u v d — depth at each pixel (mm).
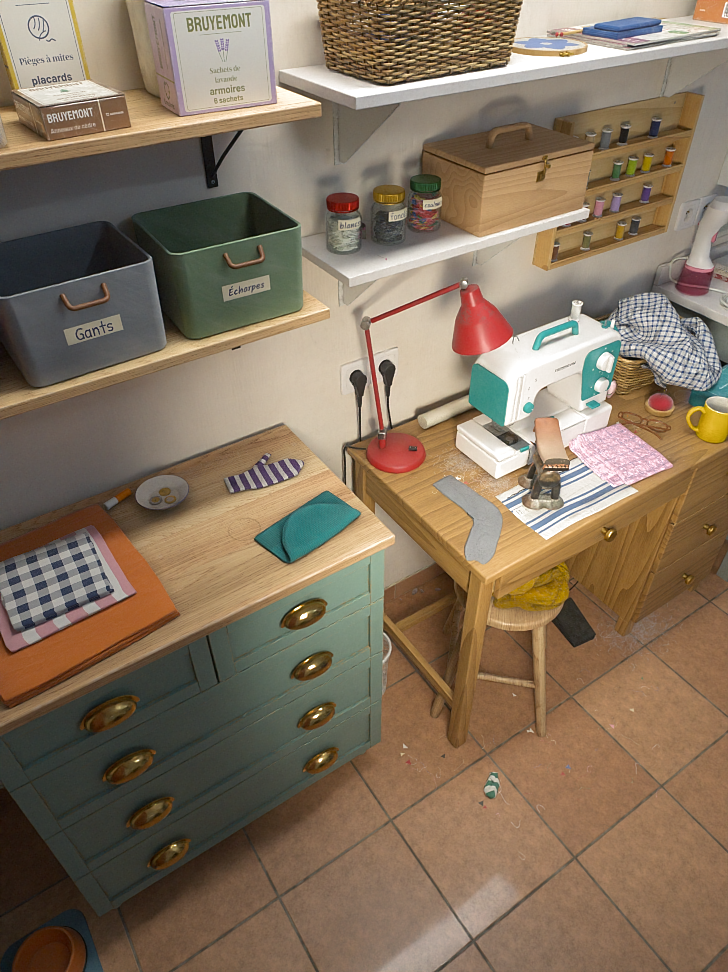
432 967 1572
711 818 1818
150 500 1432
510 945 1603
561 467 1499
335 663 1548
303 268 1468
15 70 967
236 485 1473
